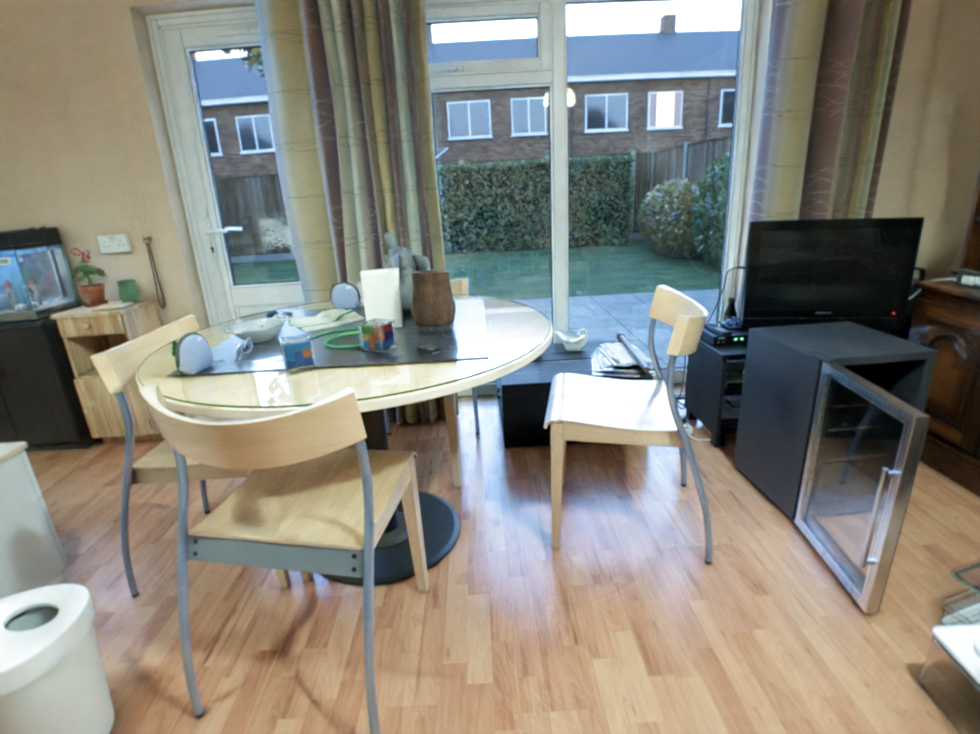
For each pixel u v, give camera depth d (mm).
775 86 2310
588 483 2079
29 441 2569
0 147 2440
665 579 1543
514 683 1240
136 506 2082
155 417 1023
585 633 1371
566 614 1438
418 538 1474
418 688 1240
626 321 4528
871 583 1317
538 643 1349
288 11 2178
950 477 1931
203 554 1139
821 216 2433
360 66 2186
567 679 1241
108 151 2462
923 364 1601
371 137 2290
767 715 1117
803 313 2175
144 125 2429
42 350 2414
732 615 1395
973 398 1828
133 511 2048
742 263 2774
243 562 1120
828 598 1425
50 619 1145
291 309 2014
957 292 1855
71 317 2398
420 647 1357
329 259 2578
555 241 2780
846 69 2193
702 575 1549
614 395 1762
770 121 2369
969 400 1841
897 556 1561
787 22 2202
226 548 1129
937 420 1991
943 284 1971
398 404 1068
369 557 1055
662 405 1670
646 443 1528
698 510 1862
